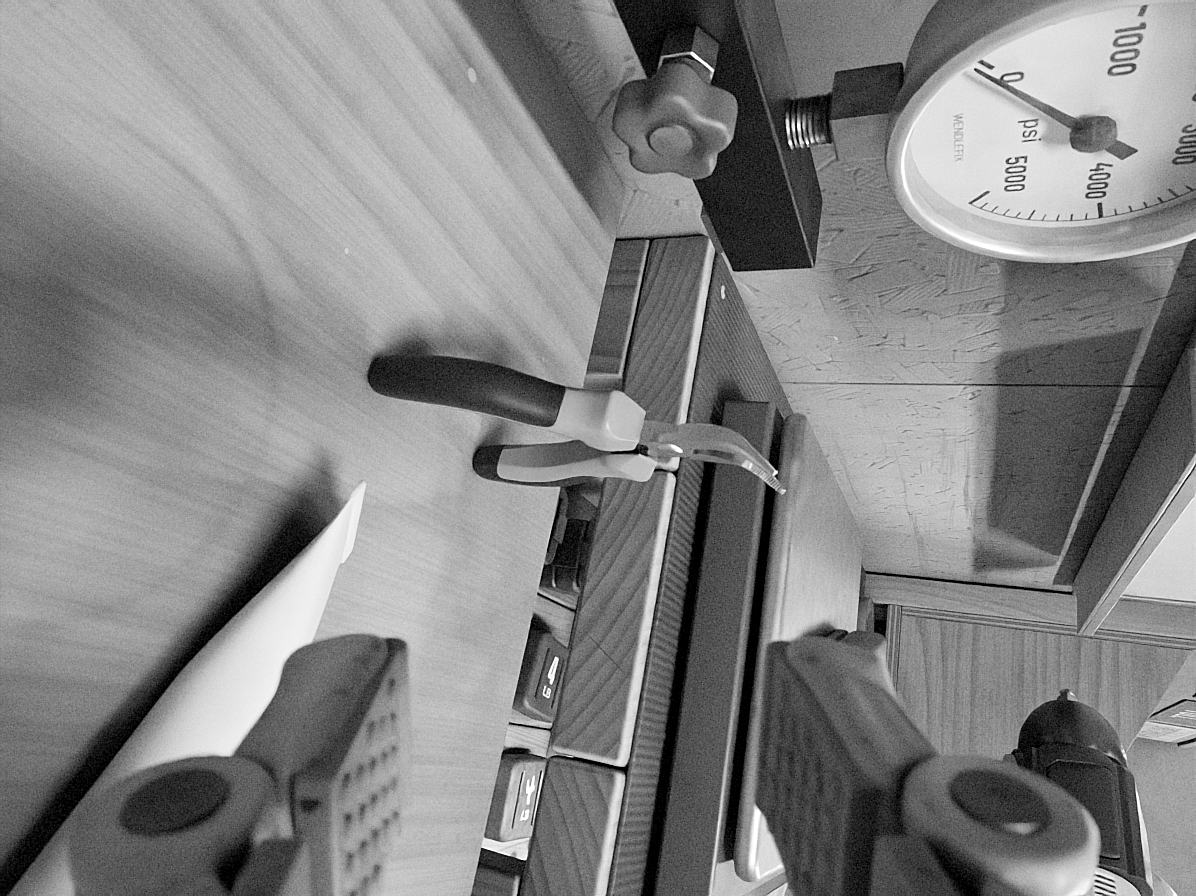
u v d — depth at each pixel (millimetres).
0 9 157
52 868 157
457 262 294
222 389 205
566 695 375
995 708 992
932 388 578
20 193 161
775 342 560
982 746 981
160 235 188
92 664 177
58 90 167
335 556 212
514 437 334
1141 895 598
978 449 662
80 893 60
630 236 474
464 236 298
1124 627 974
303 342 229
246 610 196
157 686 191
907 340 523
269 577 220
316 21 230
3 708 161
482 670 317
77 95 170
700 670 391
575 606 994
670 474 401
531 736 904
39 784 168
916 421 635
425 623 284
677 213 444
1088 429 591
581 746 363
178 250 193
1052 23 182
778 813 93
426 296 279
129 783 67
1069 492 711
